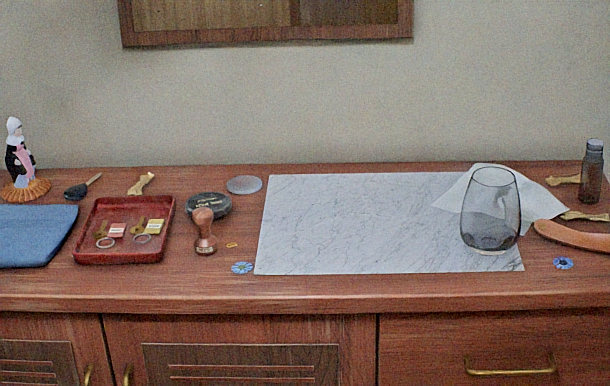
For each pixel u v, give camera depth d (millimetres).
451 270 1181
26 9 1379
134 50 1407
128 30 1372
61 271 1218
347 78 1415
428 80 1410
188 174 1467
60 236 1271
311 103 1439
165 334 1205
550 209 1298
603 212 1299
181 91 1439
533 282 1147
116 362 1235
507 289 1137
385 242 1252
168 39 1377
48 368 1244
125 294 1164
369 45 1386
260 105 1445
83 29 1393
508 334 1179
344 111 1443
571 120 1430
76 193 1400
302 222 1311
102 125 1474
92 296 1164
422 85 1414
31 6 1376
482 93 1416
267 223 1312
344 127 1457
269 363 1217
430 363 1208
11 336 1224
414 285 1156
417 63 1397
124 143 1489
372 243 1251
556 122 1433
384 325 1181
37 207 1351
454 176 1419
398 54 1391
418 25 1366
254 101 1442
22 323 1211
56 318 1203
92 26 1390
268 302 1152
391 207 1339
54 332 1215
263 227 1303
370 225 1295
